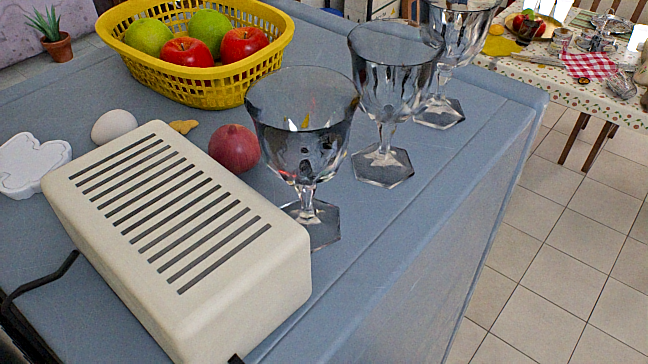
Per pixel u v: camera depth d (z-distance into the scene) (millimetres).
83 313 405
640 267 2160
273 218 351
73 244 459
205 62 612
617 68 1961
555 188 2527
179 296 304
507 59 2019
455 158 545
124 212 357
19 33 3410
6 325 602
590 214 2392
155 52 651
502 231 2316
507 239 2281
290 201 498
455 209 495
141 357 377
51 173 388
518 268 2160
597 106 1822
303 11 833
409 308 538
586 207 2427
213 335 311
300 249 343
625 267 2160
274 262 328
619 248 2238
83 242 368
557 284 2097
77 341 387
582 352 1871
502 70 1996
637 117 1750
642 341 1903
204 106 605
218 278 314
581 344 1895
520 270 2152
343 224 475
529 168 2640
